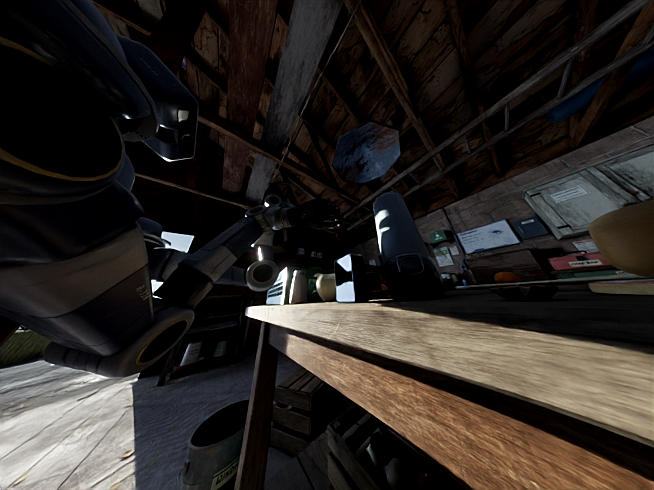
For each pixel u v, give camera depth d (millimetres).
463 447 120
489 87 1677
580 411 55
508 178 2129
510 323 71
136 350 190
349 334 148
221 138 2831
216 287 2660
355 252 4351
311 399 806
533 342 65
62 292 120
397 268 201
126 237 136
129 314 171
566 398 57
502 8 1336
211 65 2023
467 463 117
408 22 1461
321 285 377
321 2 839
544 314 64
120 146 112
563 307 63
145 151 2716
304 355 330
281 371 1654
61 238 101
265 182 2012
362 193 3170
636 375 50
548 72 1013
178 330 238
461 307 87
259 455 449
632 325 52
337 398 1099
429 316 97
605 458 83
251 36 922
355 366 217
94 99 97
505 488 103
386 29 1514
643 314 52
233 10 845
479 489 111
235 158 1651
